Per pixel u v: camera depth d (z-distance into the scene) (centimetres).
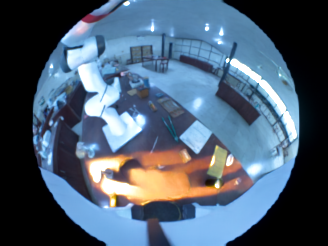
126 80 130.6
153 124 72.4
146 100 92.7
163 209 31.7
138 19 101.4
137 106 85.7
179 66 534.7
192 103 237.1
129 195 35.8
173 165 52.2
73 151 87.7
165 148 59.8
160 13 74.8
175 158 55.5
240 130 187.0
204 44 419.9
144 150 57.5
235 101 221.8
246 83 342.7
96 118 71.8
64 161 47.4
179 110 84.5
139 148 58.1
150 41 488.1
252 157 128.9
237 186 36.7
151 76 352.7
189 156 53.5
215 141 65.2
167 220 25.7
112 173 40.4
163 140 63.7
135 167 49.0
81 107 190.1
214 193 37.5
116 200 30.9
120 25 111.5
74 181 46.9
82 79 19.0
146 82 101.5
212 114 215.7
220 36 155.9
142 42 460.2
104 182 37.2
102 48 13.7
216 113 220.6
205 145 62.7
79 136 135.9
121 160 50.6
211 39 236.9
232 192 34.4
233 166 49.5
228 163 50.9
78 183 53.8
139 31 272.4
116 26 107.1
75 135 117.1
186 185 43.4
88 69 17.9
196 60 545.7
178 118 78.7
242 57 209.8
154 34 412.7
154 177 46.2
